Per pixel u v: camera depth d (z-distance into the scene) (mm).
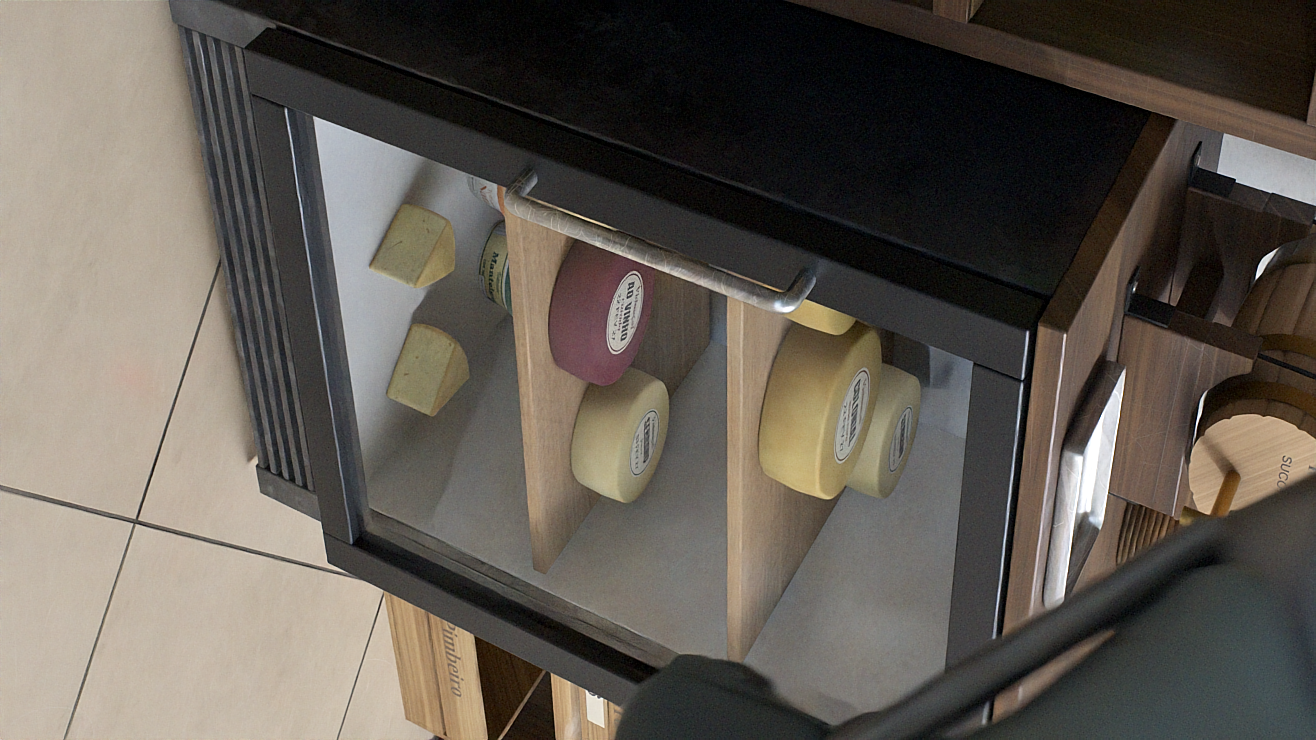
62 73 1837
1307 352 1637
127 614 2152
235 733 2418
